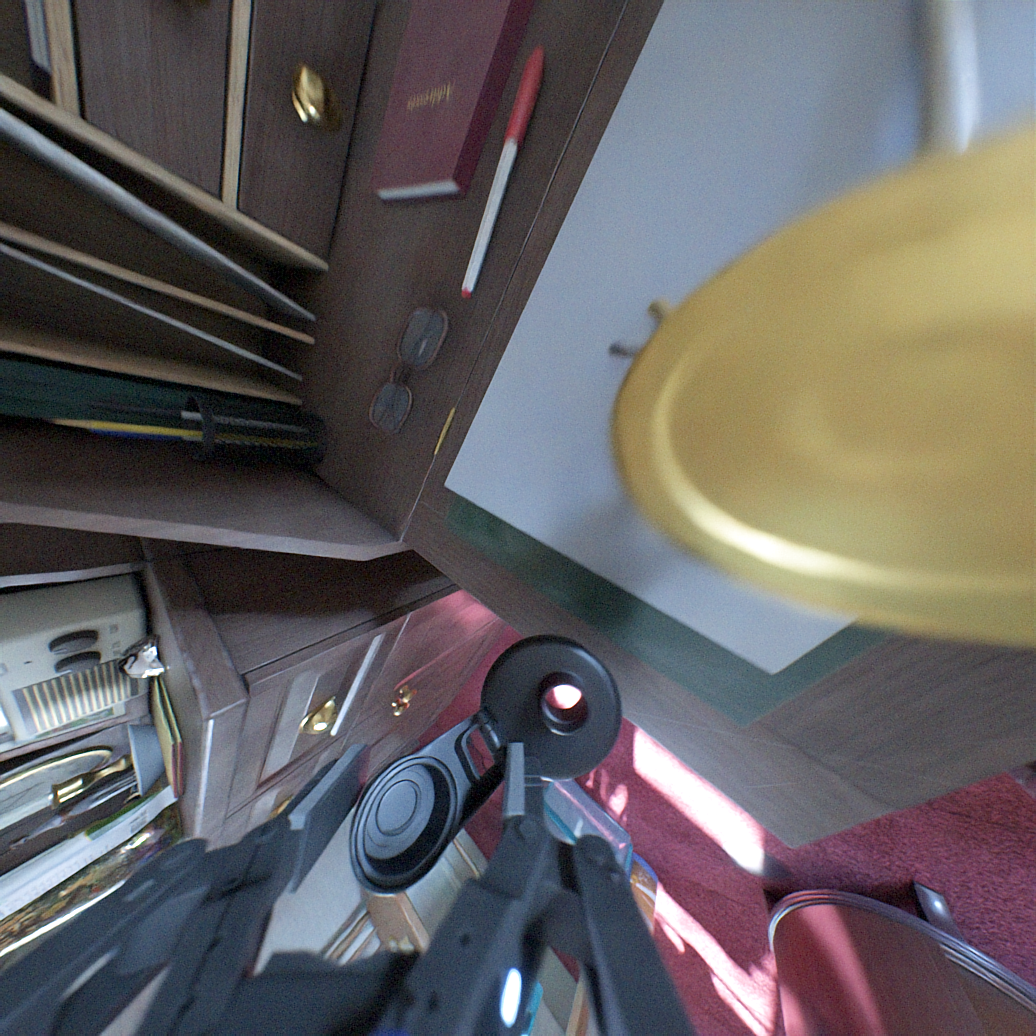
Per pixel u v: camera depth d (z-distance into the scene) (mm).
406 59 195
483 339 197
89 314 301
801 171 108
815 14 103
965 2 87
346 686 443
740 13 114
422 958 53
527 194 170
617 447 52
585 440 162
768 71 111
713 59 119
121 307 312
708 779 144
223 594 359
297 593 396
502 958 56
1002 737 95
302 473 341
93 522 187
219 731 255
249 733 326
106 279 296
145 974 64
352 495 309
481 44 163
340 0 212
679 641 146
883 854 633
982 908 564
